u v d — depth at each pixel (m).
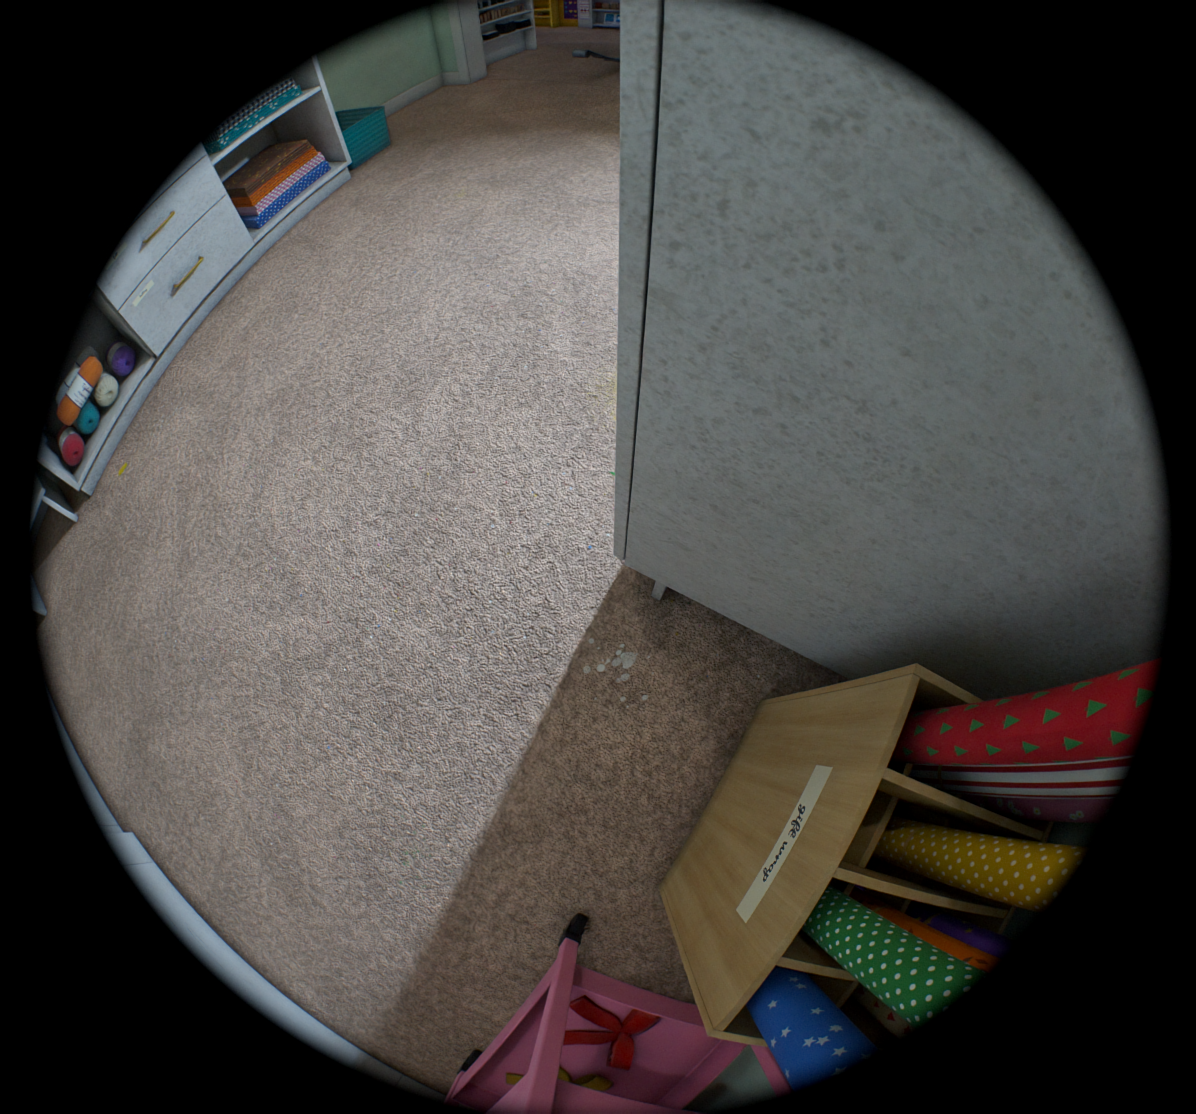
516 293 1.054
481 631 0.822
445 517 0.885
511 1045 0.496
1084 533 0.207
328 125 1.052
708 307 0.258
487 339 1.011
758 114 0.137
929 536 0.320
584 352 0.993
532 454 0.920
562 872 0.698
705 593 0.689
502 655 0.810
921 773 0.401
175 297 0.930
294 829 0.705
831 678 0.787
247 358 1.042
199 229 0.866
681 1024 0.511
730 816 0.589
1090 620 0.257
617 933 0.660
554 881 0.693
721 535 0.509
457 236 1.139
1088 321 0.116
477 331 1.019
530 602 0.836
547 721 0.777
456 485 0.904
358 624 0.826
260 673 0.796
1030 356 0.156
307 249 1.180
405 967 0.626
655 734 0.768
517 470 0.911
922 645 0.472
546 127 1.365
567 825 0.724
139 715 0.753
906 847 0.346
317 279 1.121
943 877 0.278
